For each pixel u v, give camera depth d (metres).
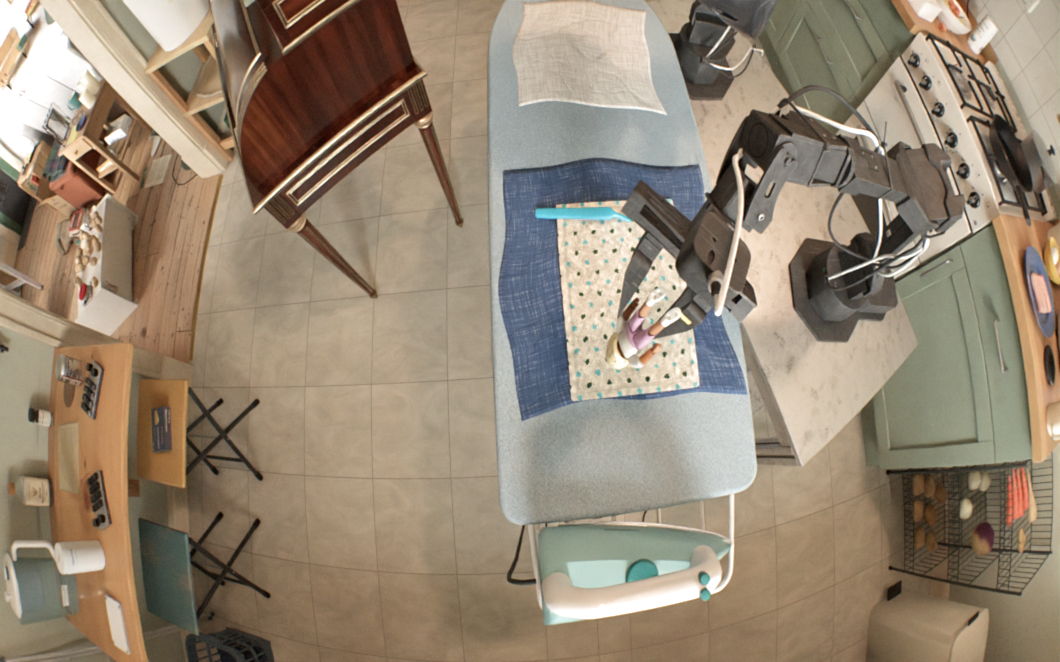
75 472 0.572
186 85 1.301
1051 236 0.574
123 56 0.863
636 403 0.530
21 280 1.292
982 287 0.710
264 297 1.486
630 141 0.632
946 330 0.871
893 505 1.261
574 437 0.520
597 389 0.530
